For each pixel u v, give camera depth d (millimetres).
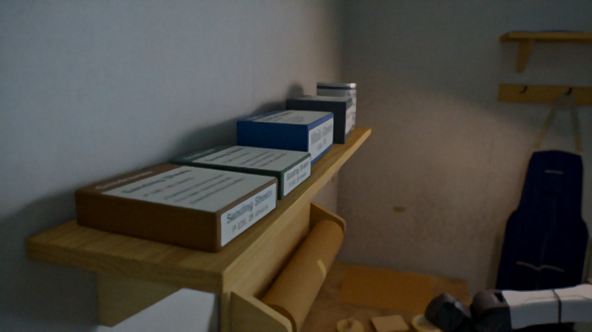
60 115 361
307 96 937
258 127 599
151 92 480
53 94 353
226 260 306
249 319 702
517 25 1415
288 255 1019
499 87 1469
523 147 1484
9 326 331
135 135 459
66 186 374
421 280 1577
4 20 307
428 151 1579
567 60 1394
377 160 1641
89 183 400
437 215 1617
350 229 1729
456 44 1480
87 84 387
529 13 1398
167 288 392
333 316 1329
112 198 342
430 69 1520
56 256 327
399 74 1554
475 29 1453
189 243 322
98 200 347
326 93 999
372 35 1554
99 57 399
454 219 1601
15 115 321
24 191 334
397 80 1560
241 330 711
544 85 1412
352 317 1327
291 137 590
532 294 834
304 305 782
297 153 545
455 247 1621
